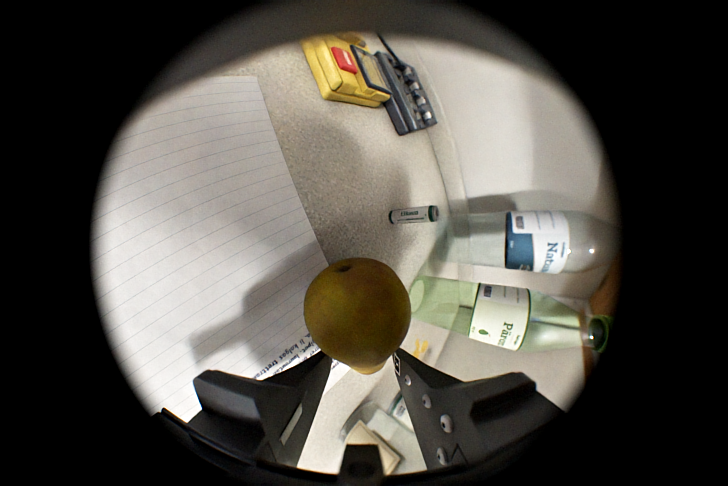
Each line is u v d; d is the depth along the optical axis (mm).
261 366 75
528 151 150
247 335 71
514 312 96
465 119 186
